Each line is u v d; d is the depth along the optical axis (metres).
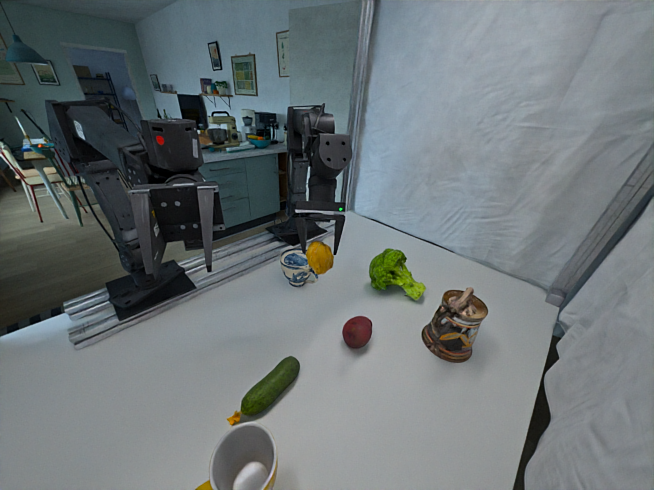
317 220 0.536
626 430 0.268
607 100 0.612
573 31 0.616
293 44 2.202
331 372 0.552
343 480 0.397
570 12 0.608
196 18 3.590
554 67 0.657
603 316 0.456
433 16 0.806
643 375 0.297
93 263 2.353
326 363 0.570
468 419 0.481
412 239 1.096
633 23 0.554
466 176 0.899
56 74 4.762
